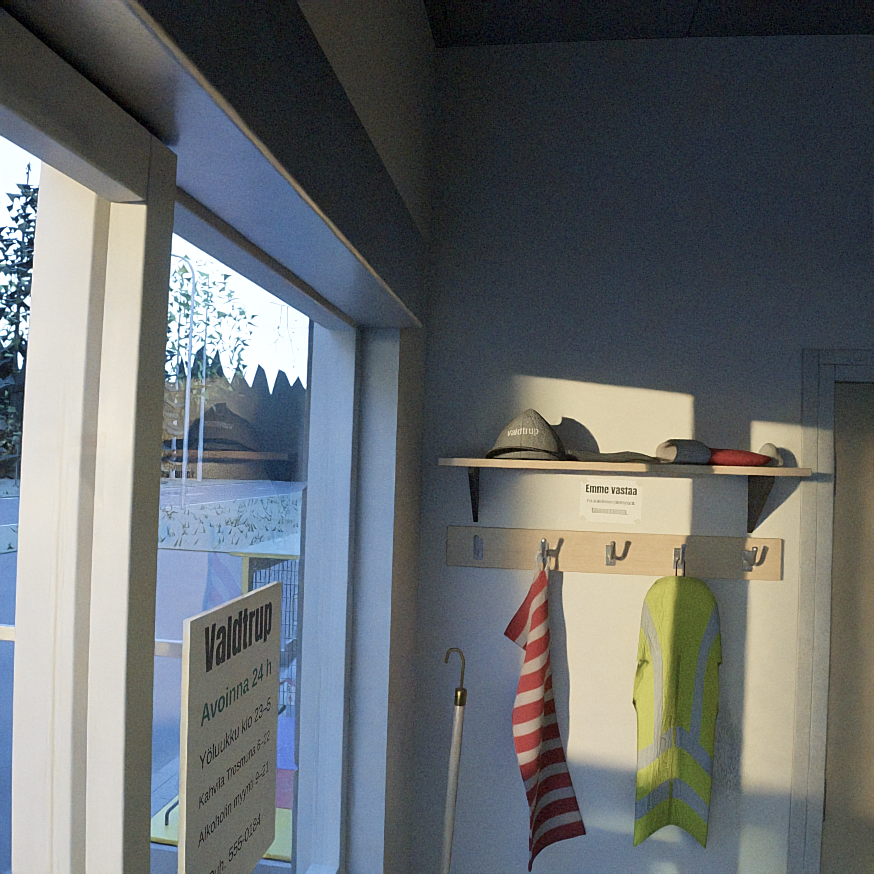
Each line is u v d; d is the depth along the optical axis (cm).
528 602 169.8
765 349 167.7
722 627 166.5
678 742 163.1
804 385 164.9
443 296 179.6
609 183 174.7
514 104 179.0
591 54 176.7
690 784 162.0
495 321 177.5
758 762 164.0
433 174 181.3
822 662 161.7
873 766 160.4
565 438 173.8
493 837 172.2
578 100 176.7
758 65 170.5
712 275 170.2
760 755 164.0
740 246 169.5
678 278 171.3
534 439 155.5
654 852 166.5
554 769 170.2
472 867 172.7
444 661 175.8
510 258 177.5
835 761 161.8
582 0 160.8
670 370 170.7
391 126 134.0
